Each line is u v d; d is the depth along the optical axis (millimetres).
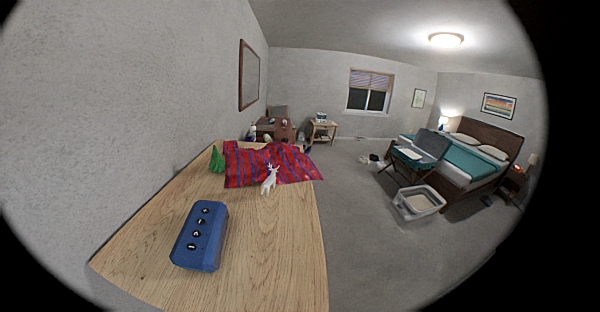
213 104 716
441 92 2258
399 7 645
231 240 211
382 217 993
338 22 1272
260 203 330
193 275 115
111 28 162
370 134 3157
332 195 1471
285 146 591
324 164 2205
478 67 912
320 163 2241
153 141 346
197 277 112
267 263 158
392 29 1095
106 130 208
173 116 429
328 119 3182
